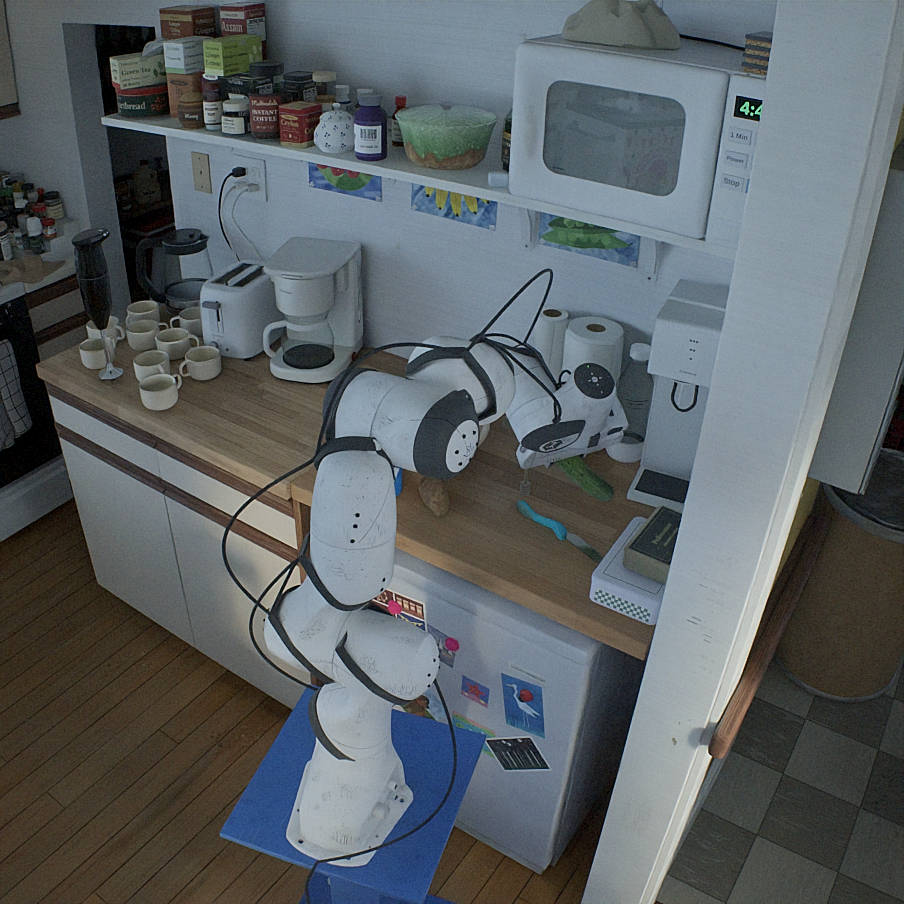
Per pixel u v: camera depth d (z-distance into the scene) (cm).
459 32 177.2
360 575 109.0
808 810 215.5
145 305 243.7
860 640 233.4
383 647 113.8
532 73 135.5
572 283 190.3
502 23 170.8
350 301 217.1
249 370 221.9
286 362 216.1
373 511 106.0
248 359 225.9
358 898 151.4
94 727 235.2
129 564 248.0
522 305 200.6
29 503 299.6
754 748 233.5
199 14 205.6
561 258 189.0
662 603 134.2
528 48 133.5
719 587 126.4
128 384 215.1
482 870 203.0
